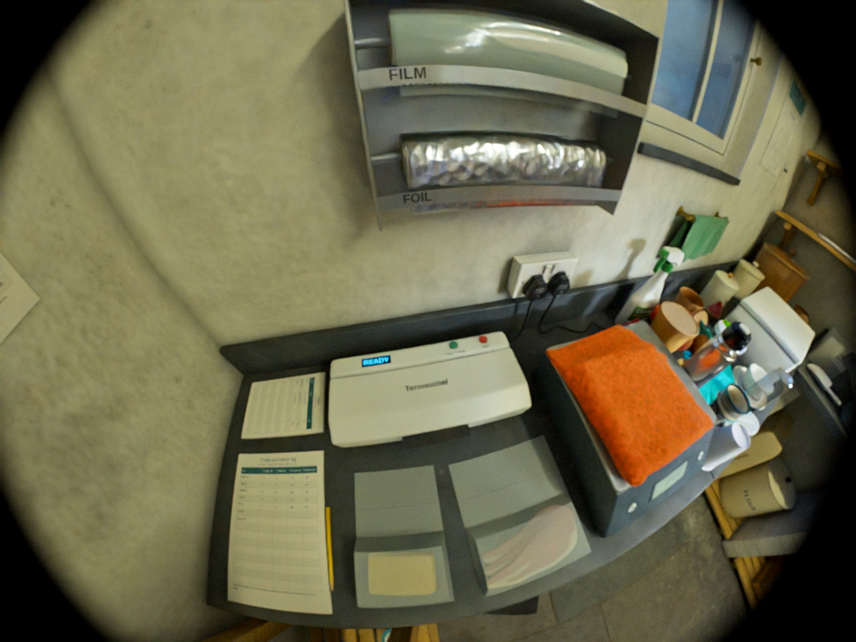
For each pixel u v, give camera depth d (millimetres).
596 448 279
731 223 434
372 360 461
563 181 263
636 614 389
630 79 173
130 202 217
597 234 423
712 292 520
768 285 454
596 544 242
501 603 209
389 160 247
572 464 344
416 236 380
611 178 277
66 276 138
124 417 204
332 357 541
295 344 489
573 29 161
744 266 509
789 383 176
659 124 291
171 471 257
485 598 219
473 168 244
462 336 561
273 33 145
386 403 399
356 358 468
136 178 200
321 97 214
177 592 146
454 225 375
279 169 265
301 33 154
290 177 277
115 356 211
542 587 215
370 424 381
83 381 152
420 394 407
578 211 379
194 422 348
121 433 191
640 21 131
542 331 558
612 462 257
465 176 250
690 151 324
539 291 433
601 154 241
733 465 534
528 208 367
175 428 298
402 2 144
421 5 149
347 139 258
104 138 140
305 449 414
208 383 416
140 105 140
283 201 298
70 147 110
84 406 145
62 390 119
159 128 172
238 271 360
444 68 158
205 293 374
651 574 499
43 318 105
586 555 234
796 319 272
